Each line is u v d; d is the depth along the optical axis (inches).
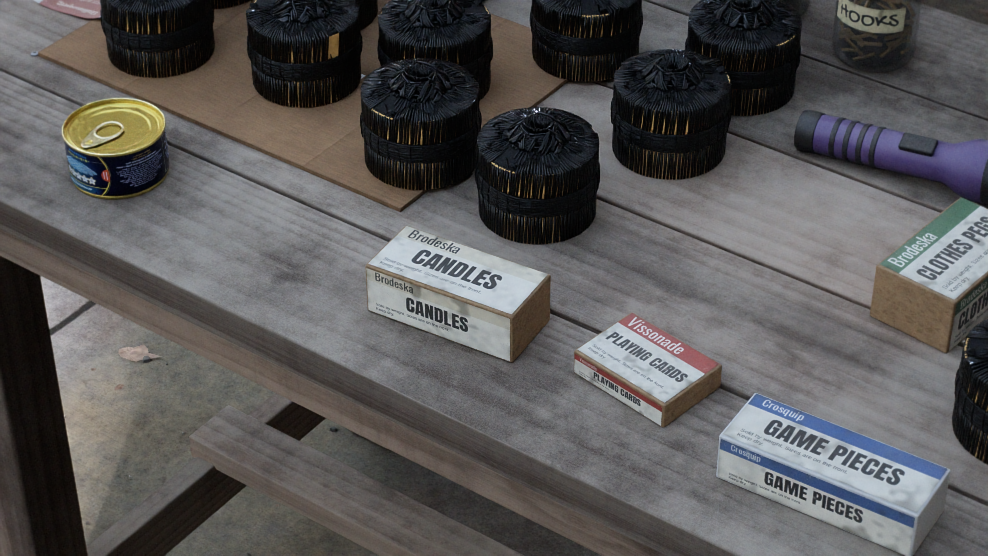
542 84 74.87
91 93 74.82
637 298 65.52
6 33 78.04
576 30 73.67
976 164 68.19
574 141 67.27
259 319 64.77
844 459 57.38
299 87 73.18
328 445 107.09
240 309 65.16
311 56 72.47
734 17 72.63
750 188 70.12
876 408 61.43
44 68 76.13
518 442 60.34
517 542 101.61
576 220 67.65
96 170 69.04
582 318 64.75
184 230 68.39
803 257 67.14
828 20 78.55
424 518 91.34
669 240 67.87
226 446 95.01
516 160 66.50
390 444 67.70
